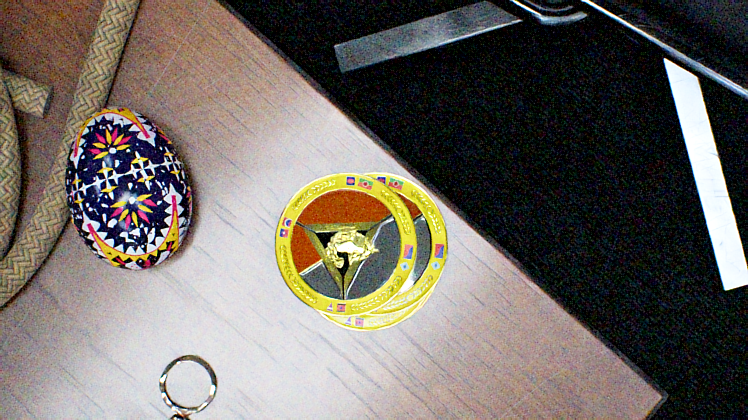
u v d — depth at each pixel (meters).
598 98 1.567
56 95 0.664
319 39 1.568
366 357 0.661
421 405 0.661
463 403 0.661
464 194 1.564
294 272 0.645
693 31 0.797
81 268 0.662
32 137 0.663
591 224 1.564
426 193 0.651
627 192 1.565
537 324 0.662
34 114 0.656
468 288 0.662
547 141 1.566
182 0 0.665
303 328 0.661
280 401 0.660
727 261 1.541
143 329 0.661
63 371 0.660
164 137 0.636
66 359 0.661
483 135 1.566
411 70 1.567
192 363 0.661
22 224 0.662
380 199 0.646
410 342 0.661
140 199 0.620
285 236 0.646
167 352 0.661
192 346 0.661
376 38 1.544
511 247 1.563
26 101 0.652
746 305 1.562
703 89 1.568
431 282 0.648
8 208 0.649
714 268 1.547
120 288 0.661
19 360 0.661
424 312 0.662
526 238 1.563
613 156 1.565
